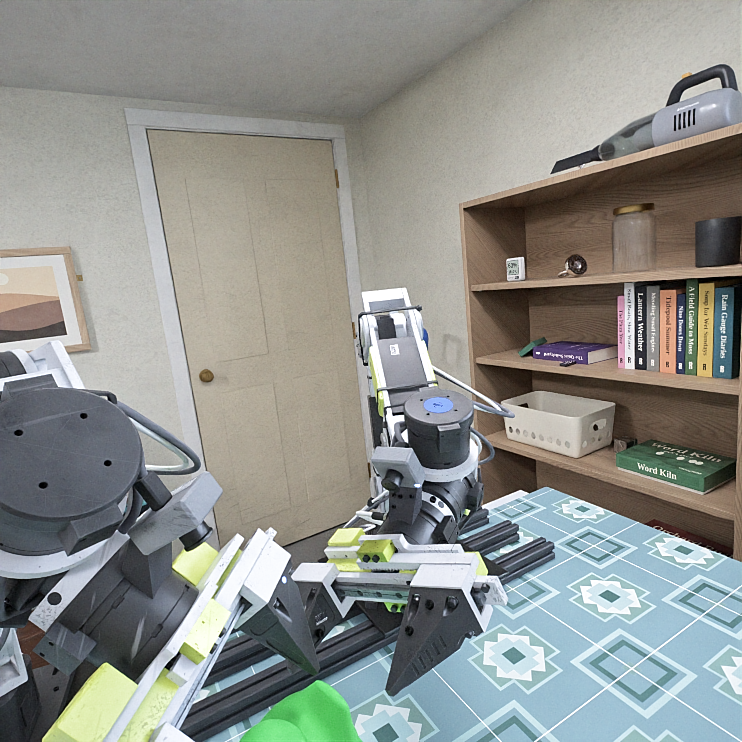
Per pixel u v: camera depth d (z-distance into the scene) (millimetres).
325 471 2556
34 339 1832
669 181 1269
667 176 1271
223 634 270
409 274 2333
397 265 2403
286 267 2329
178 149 2035
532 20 1539
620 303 1225
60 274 1853
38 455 196
